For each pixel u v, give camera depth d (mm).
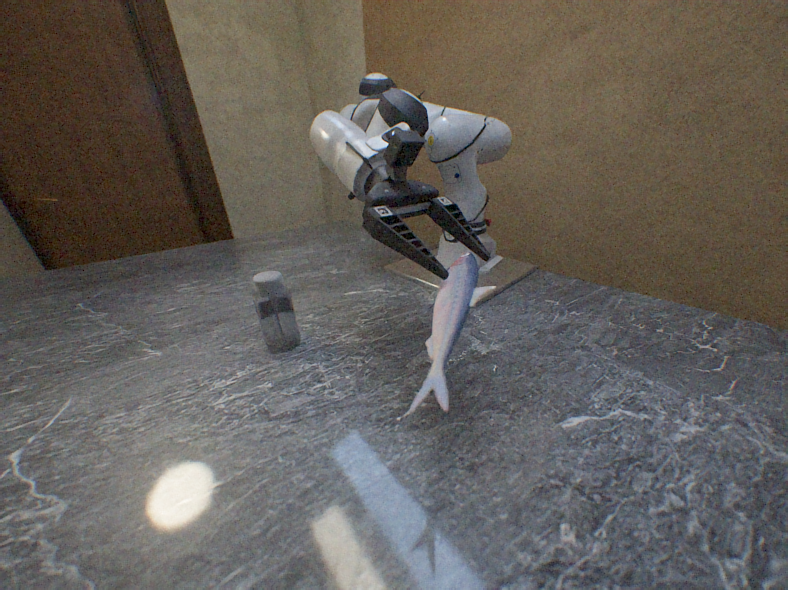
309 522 246
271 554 226
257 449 310
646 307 583
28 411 367
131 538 238
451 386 391
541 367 422
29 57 1250
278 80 1869
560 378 400
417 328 529
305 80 1982
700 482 268
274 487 273
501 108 1058
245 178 1910
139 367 444
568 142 932
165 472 289
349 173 402
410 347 475
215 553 227
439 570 215
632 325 522
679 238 802
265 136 1916
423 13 1177
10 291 741
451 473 282
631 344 469
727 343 465
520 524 241
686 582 206
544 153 996
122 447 316
